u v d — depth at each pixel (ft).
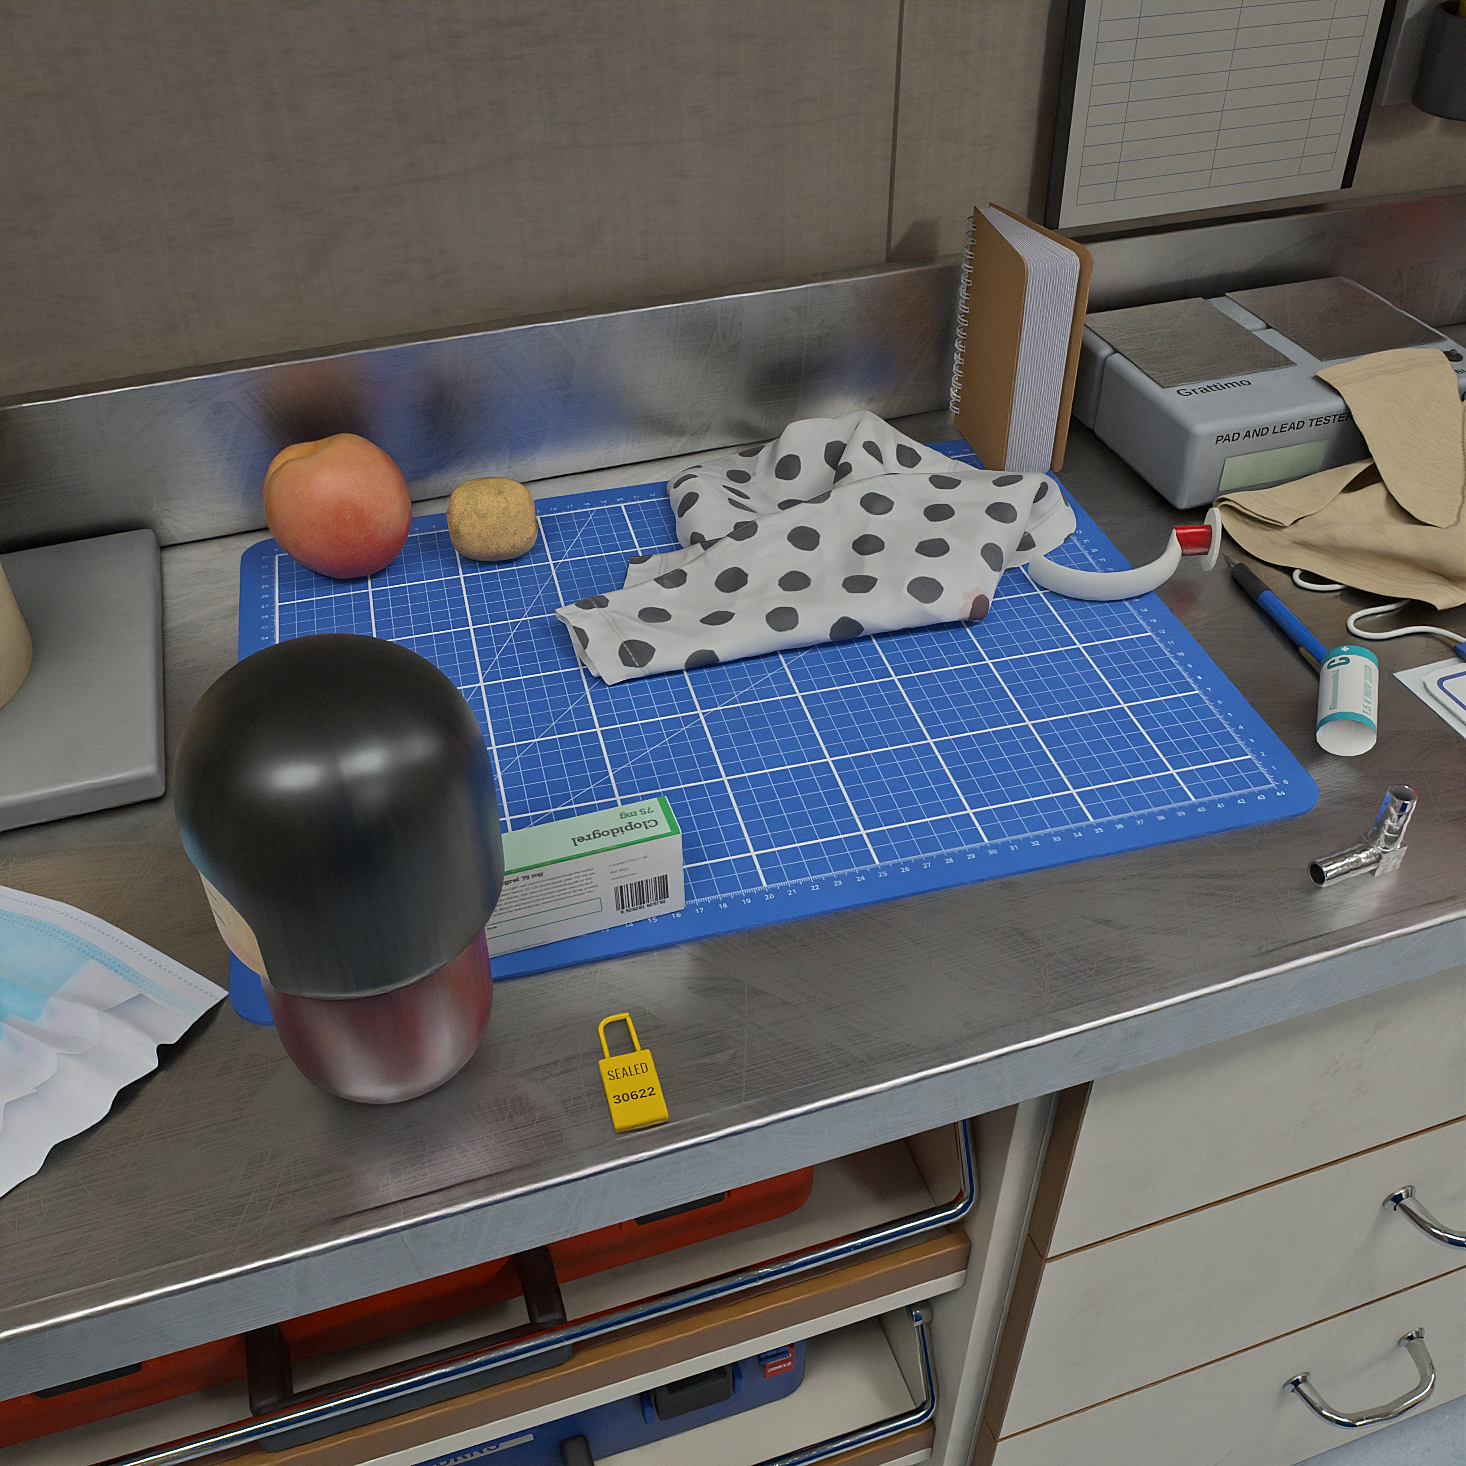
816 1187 2.608
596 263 2.641
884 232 2.788
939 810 2.044
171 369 2.512
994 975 1.816
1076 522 2.639
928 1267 2.420
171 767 2.154
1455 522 2.516
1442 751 2.137
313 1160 1.619
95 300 2.397
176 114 2.258
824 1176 2.626
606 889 1.827
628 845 1.790
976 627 2.387
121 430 2.472
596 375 2.699
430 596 2.483
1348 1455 3.830
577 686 2.280
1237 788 2.070
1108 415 2.800
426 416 2.641
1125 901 1.911
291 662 1.369
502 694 2.267
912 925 1.884
